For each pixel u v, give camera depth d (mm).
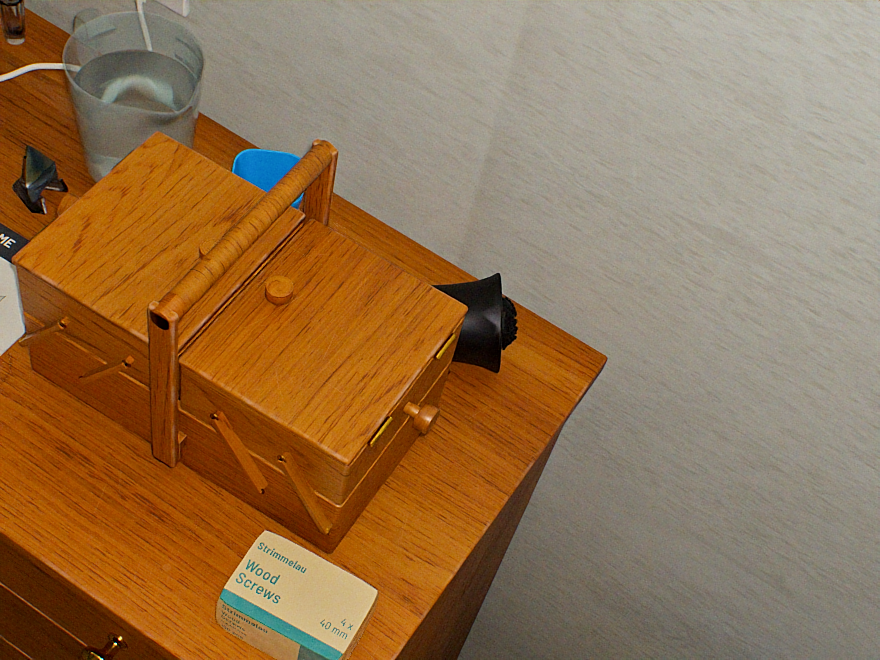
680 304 1115
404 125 1160
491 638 1729
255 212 913
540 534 1488
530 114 1066
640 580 1436
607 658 1592
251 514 1028
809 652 1348
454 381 1139
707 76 945
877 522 1159
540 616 1615
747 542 1283
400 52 1102
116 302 933
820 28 869
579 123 1043
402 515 1050
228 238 895
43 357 1031
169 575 985
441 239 1236
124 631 1018
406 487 1066
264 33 1182
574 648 1621
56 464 1025
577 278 1166
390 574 1017
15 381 1064
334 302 966
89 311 937
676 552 1362
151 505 1017
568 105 1037
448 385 1135
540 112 1059
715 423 1192
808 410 1114
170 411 938
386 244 1221
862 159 918
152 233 976
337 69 1160
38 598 1090
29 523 991
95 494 1015
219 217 997
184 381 933
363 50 1125
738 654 1425
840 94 894
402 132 1167
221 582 989
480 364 1117
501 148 1111
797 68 899
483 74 1066
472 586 1372
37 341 1017
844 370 1061
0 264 1129
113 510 1009
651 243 1087
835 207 959
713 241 1047
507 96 1067
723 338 1114
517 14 1005
